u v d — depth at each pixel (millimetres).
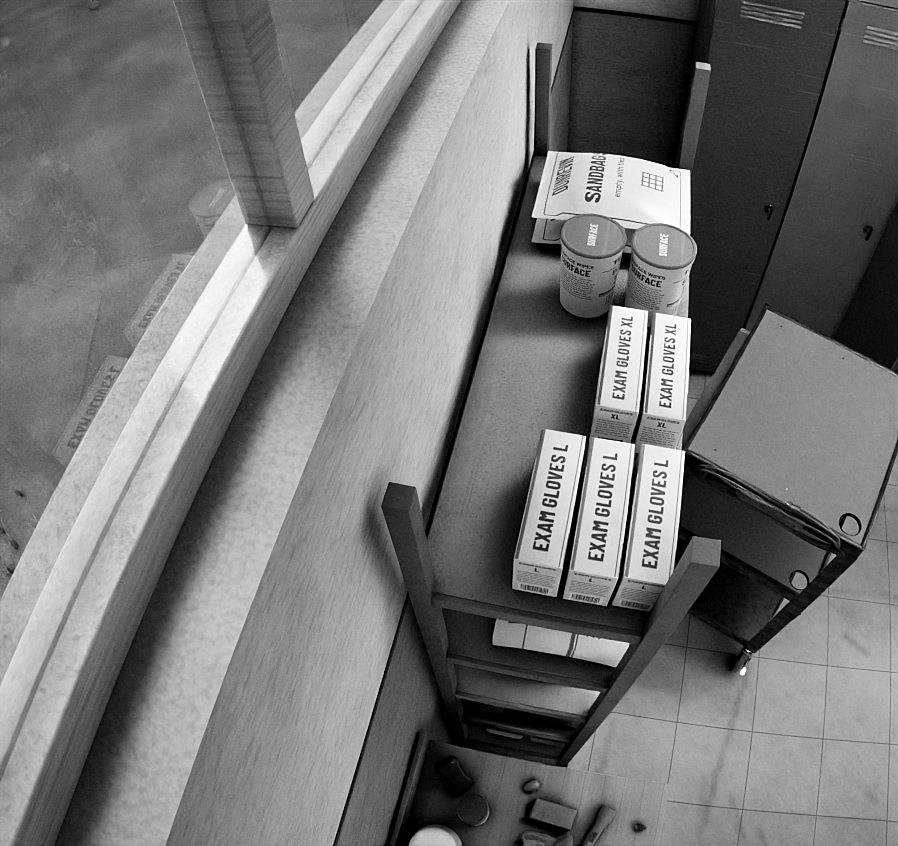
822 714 2291
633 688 2442
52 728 437
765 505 1699
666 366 1139
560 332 1351
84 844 434
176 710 498
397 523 849
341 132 836
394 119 943
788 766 2197
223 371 624
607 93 2710
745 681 2409
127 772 469
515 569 993
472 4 1175
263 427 650
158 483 556
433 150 890
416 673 1365
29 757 424
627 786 1468
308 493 640
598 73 2645
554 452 1059
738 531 2065
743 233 2494
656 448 1050
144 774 468
